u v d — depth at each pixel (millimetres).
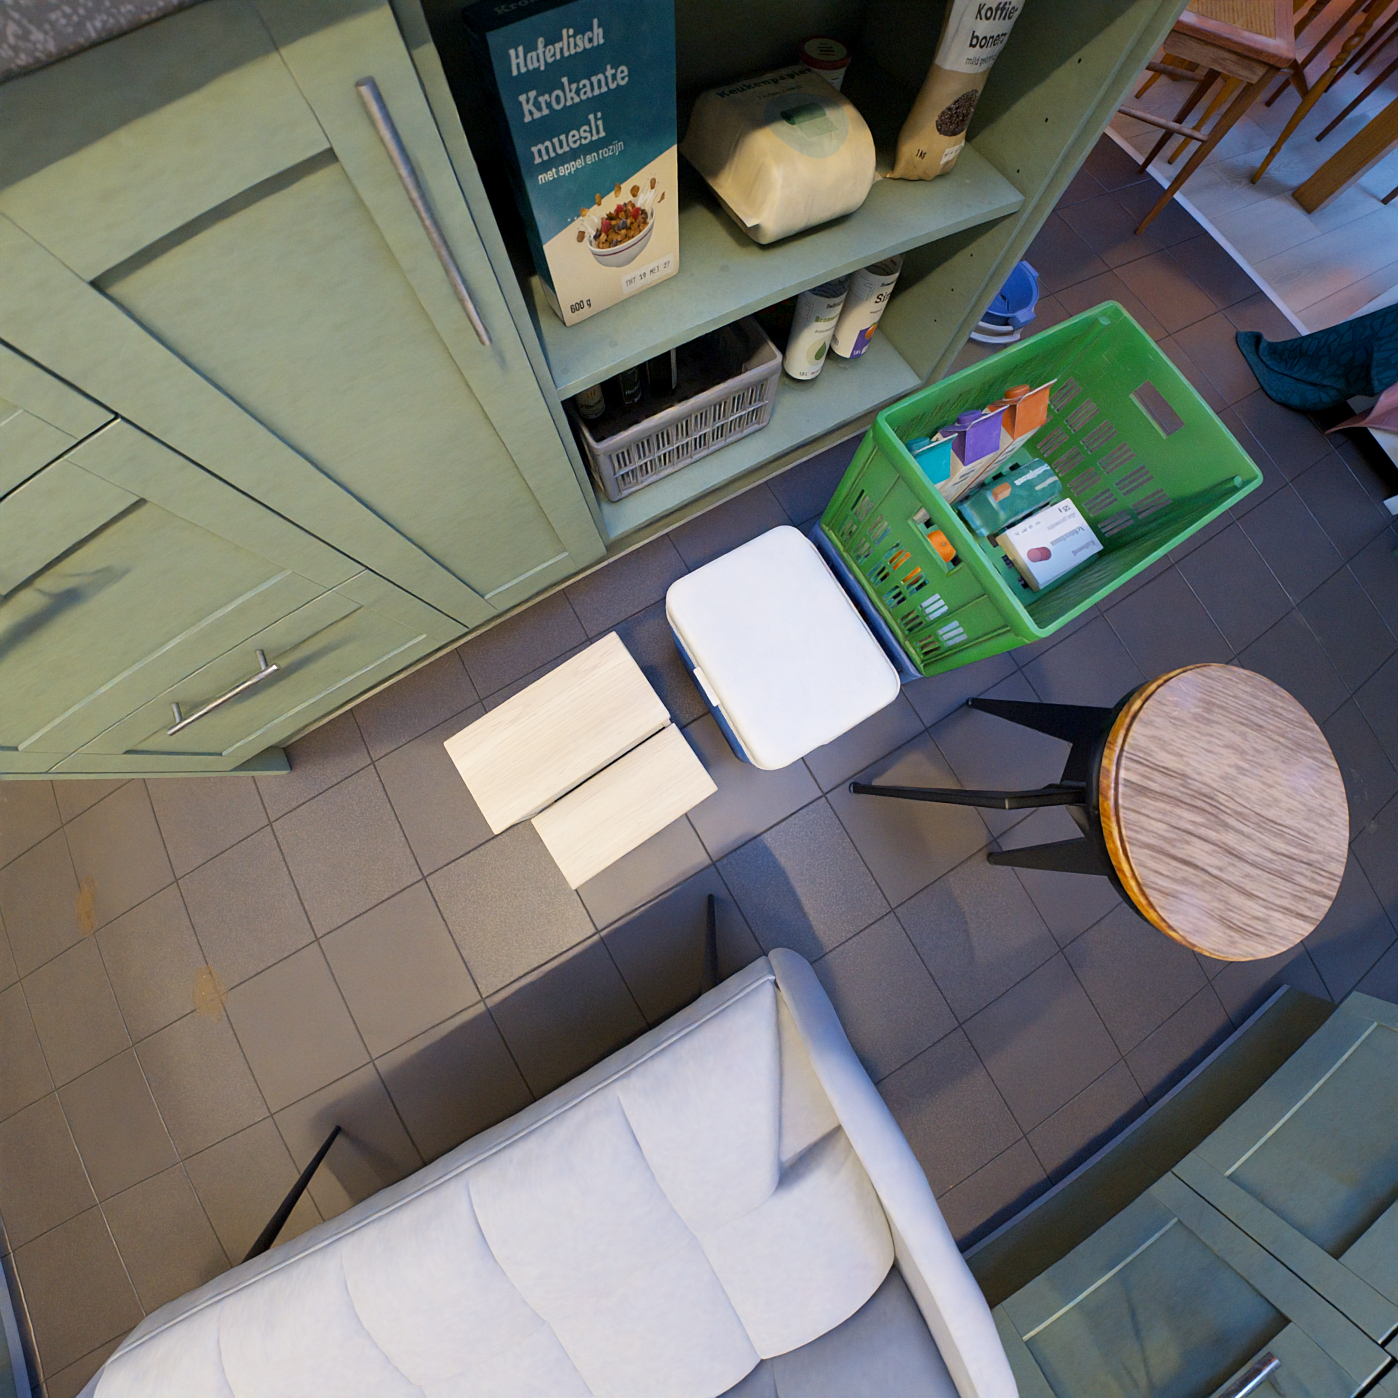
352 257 285
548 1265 419
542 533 709
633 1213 432
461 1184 464
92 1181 774
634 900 907
